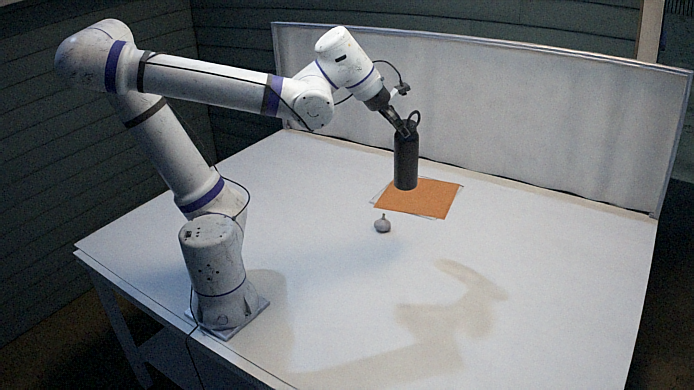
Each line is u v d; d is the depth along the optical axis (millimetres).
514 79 1842
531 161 1951
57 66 998
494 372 1170
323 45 1206
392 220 1810
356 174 2146
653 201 1721
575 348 1210
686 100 1460
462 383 1149
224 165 2302
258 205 1957
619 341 1211
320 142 2473
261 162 2306
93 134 2670
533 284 1449
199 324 1366
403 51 2062
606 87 1637
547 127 1843
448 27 2099
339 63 1227
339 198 1971
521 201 1875
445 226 1756
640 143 1651
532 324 1303
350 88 1285
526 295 1409
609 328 1258
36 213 2465
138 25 2730
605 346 1203
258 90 1098
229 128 3314
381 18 2272
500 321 1325
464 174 2094
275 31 2403
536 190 1943
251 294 1382
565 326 1284
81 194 2696
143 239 1778
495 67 1859
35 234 2485
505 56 1819
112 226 1869
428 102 2119
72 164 2599
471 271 1526
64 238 2652
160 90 1071
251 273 1576
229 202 1409
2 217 2296
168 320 1396
